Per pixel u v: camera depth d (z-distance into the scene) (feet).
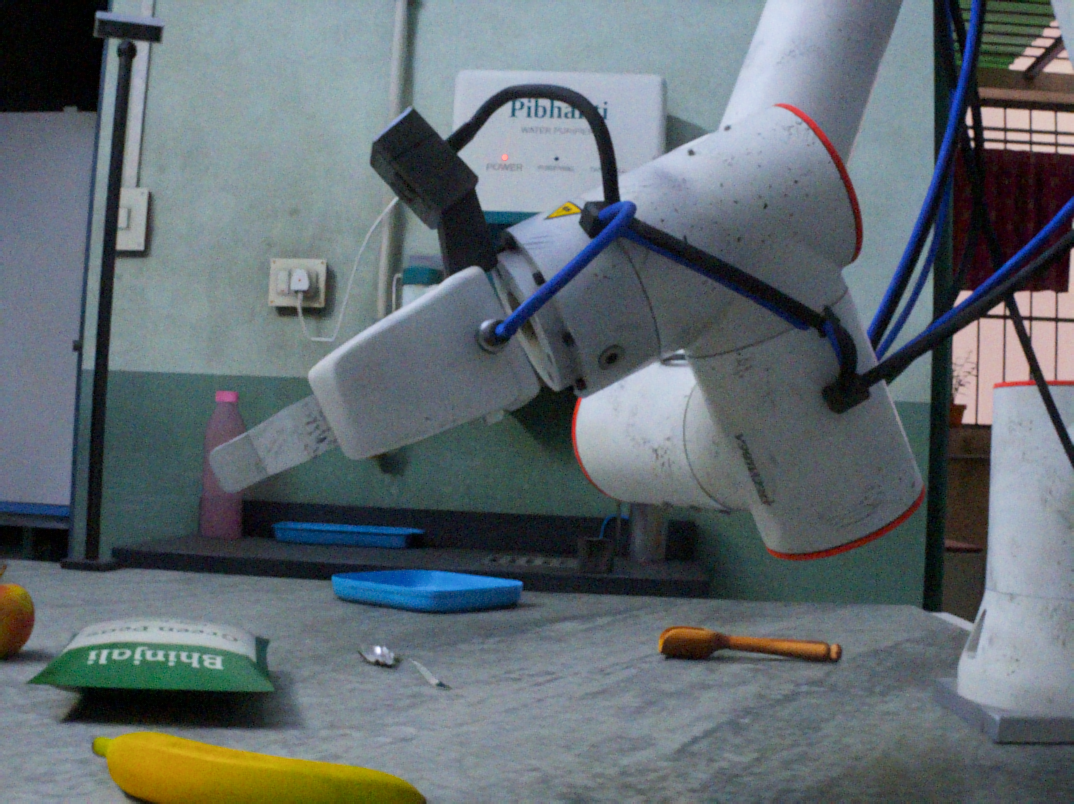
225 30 8.048
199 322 7.958
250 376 7.921
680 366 2.030
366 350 1.379
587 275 1.628
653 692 2.949
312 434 1.485
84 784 1.867
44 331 10.121
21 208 10.177
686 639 3.450
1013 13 14.222
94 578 4.705
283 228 7.956
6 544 12.460
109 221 5.083
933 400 7.760
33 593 4.126
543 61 7.911
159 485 7.921
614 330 1.645
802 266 1.698
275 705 2.582
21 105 13.795
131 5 8.098
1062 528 2.526
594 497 7.757
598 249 1.339
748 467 1.805
